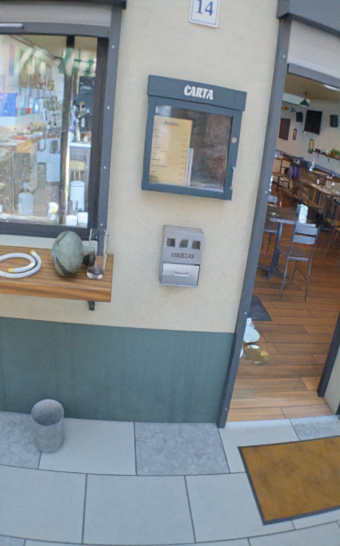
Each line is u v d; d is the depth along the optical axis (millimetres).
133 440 2223
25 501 1709
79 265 1609
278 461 2174
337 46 1678
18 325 2035
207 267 2063
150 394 2300
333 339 2666
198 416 2411
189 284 1993
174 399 2336
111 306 2071
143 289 2060
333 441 2347
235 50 1691
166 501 1866
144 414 2350
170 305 2113
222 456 2192
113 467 2018
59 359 2140
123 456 2100
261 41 1686
